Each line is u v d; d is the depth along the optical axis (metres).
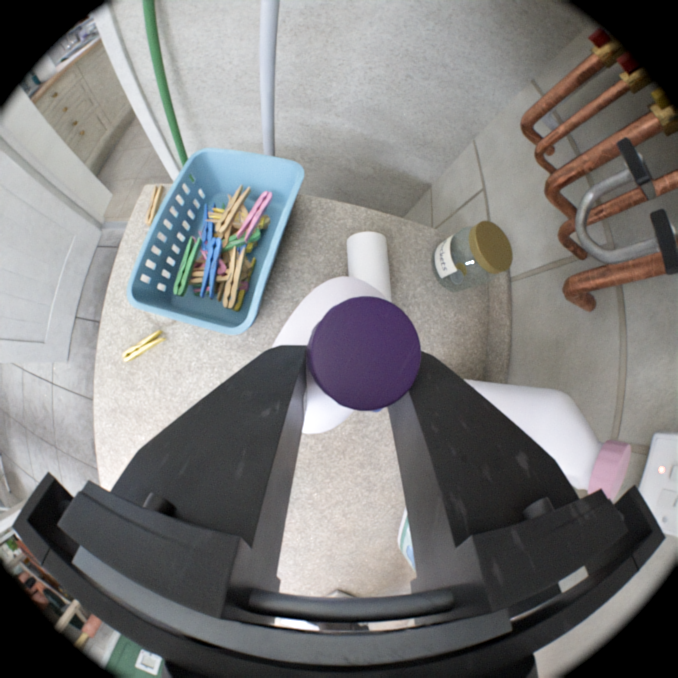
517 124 0.274
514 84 0.227
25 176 0.284
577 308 0.213
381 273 0.279
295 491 0.288
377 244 0.281
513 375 0.312
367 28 0.198
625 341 0.143
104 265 0.991
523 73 0.192
